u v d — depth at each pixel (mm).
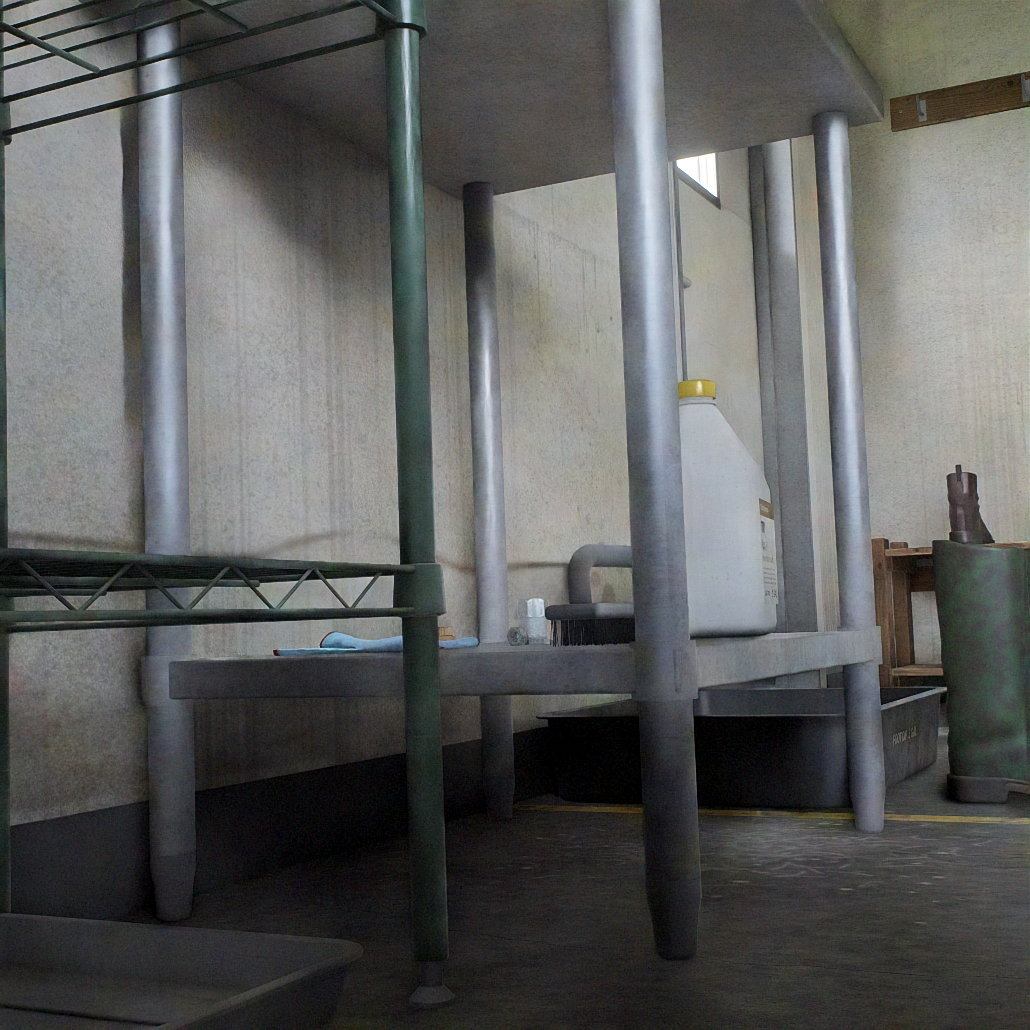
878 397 4032
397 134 1003
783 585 3610
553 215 2323
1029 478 3836
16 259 1264
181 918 1281
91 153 1359
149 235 1322
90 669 1311
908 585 3924
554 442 2265
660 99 1113
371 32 1428
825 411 3863
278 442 1598
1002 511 3863
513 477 2125
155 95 1121
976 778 1861
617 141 1114
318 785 1612
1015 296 3878
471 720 1957
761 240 3687
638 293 1094
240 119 1576
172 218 1327
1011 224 3893
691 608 1526
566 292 2349
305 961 966
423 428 988
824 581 3728
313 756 1617
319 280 1695
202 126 1514
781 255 3674
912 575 3941
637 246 1097
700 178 3476
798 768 1867
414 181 1001
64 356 1308
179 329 1323
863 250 4075
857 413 1672
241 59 1483
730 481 1524
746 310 3615
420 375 990
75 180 1337
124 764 1342
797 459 3625
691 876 1061
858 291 4075
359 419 1753
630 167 1103
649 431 1084
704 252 3341
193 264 1485
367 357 1779
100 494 1338
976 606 1869
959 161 3966
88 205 1350
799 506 3616
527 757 2089
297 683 1219
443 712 1889
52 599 1274
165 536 1298
